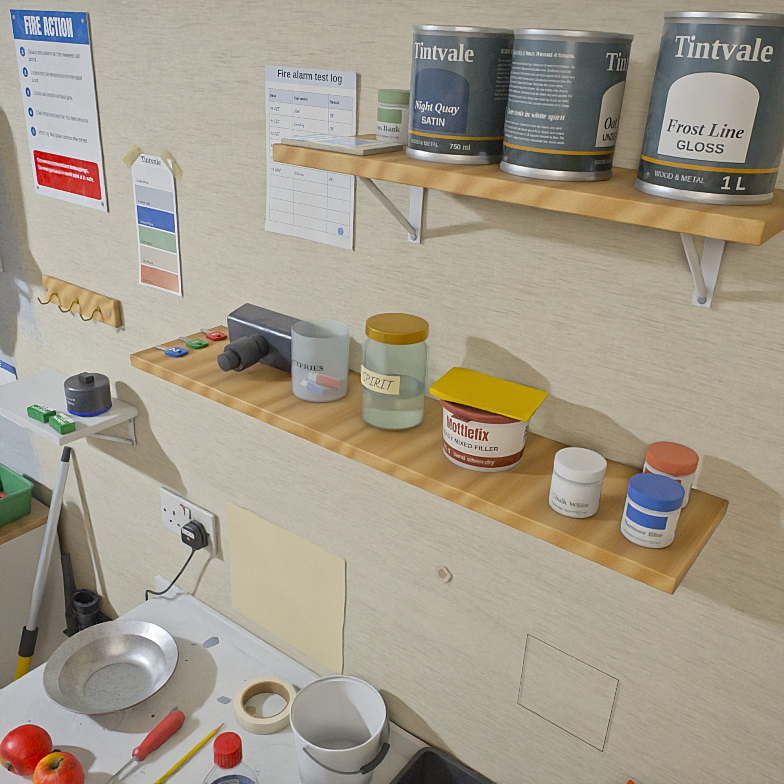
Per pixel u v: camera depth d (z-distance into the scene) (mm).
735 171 583
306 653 1336
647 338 798
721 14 547
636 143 744
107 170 1253
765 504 778
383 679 1234
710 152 581
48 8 1215
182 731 1267
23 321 1574
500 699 1090
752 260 715
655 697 931
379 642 1211
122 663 1395
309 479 1190
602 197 607
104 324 1398
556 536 734
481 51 685
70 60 1215
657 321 786
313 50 937
